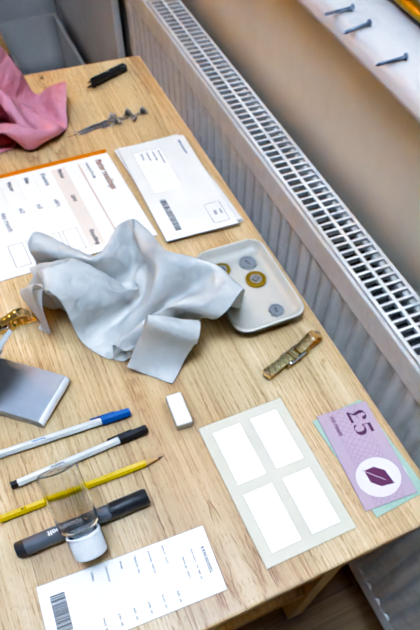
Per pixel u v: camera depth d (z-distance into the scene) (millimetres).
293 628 1203
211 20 1012
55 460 563
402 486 572
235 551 528
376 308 685
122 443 578
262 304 681
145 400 606
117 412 585
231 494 556
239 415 603
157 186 774
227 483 562
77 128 838
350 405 619
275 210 841
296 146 835
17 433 576
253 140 835
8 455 563
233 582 514
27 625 484
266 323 665
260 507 551
